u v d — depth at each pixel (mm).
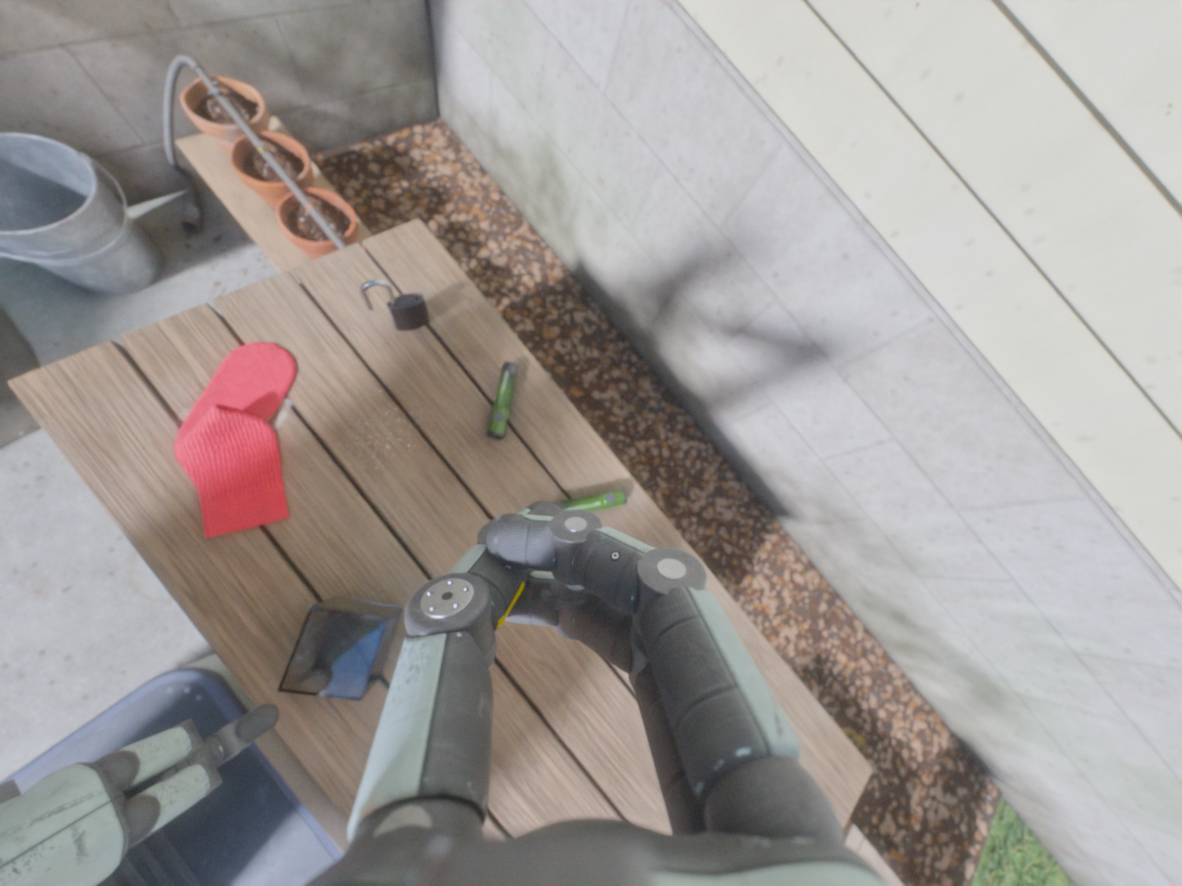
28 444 818
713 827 73
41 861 183
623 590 126
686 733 86
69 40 746
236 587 433
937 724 1289
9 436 807
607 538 139
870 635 1303
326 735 422
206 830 569
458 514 521
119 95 844
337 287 555
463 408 561
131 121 887
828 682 1211
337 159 1202
